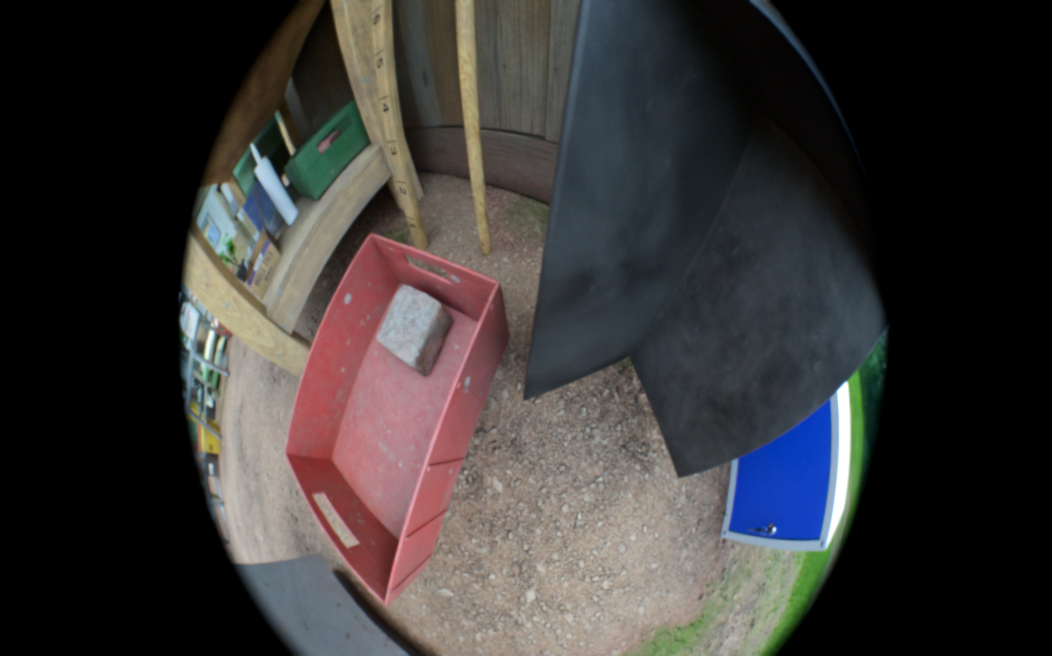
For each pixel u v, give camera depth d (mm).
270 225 241
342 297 270
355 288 297
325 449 257
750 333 144
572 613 217
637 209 127
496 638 191
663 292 239
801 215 56
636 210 128
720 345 188
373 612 162
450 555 256
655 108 74
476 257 460
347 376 315
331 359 267
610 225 131
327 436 264
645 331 315
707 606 162
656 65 54
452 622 197
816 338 59
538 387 298
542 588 241
